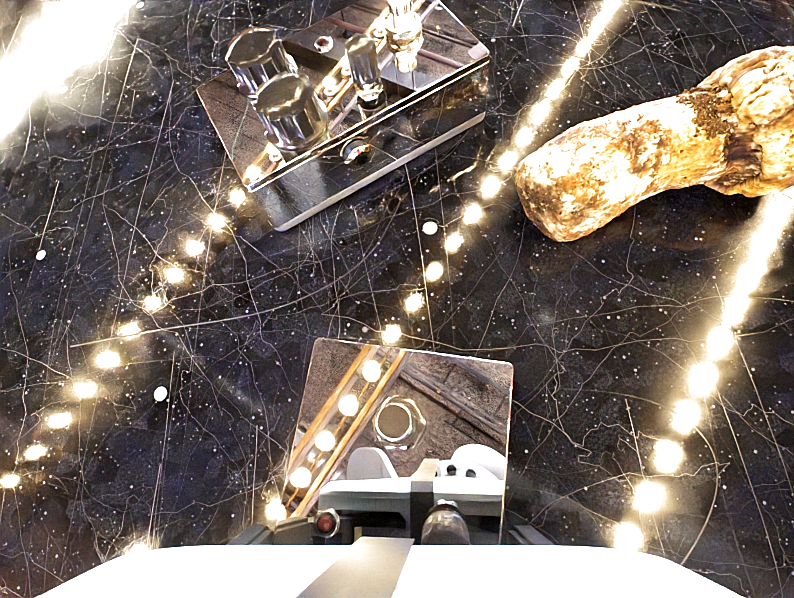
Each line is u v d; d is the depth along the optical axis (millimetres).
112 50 269
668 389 156
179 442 177
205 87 189
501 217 189
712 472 146
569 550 67
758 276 165
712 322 162
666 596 50
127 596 51
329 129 170
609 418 156
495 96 212
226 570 59
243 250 203
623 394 158
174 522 166
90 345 198
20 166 246
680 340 162
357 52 154
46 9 297
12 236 229
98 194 229
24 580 167
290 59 183
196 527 164
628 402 157
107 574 59
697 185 181
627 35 213
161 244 212
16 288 216
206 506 167
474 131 207
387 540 70
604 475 150
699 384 155
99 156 239
